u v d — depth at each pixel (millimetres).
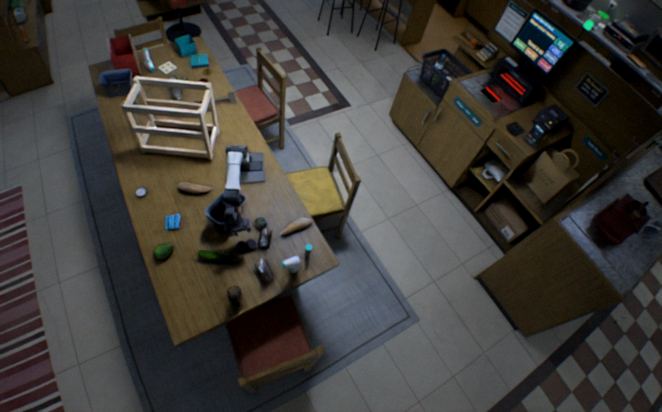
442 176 3144
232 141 2250
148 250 1800
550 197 2399
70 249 2493
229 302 1713
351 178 2211
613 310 2748
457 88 2615
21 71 3071
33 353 2074
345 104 3659
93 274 2421
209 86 1930
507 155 2403
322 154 3263
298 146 3272
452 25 4806
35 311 2217
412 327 2507
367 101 3724
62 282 2356
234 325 1916
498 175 2761
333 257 1906
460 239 2951
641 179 2212
